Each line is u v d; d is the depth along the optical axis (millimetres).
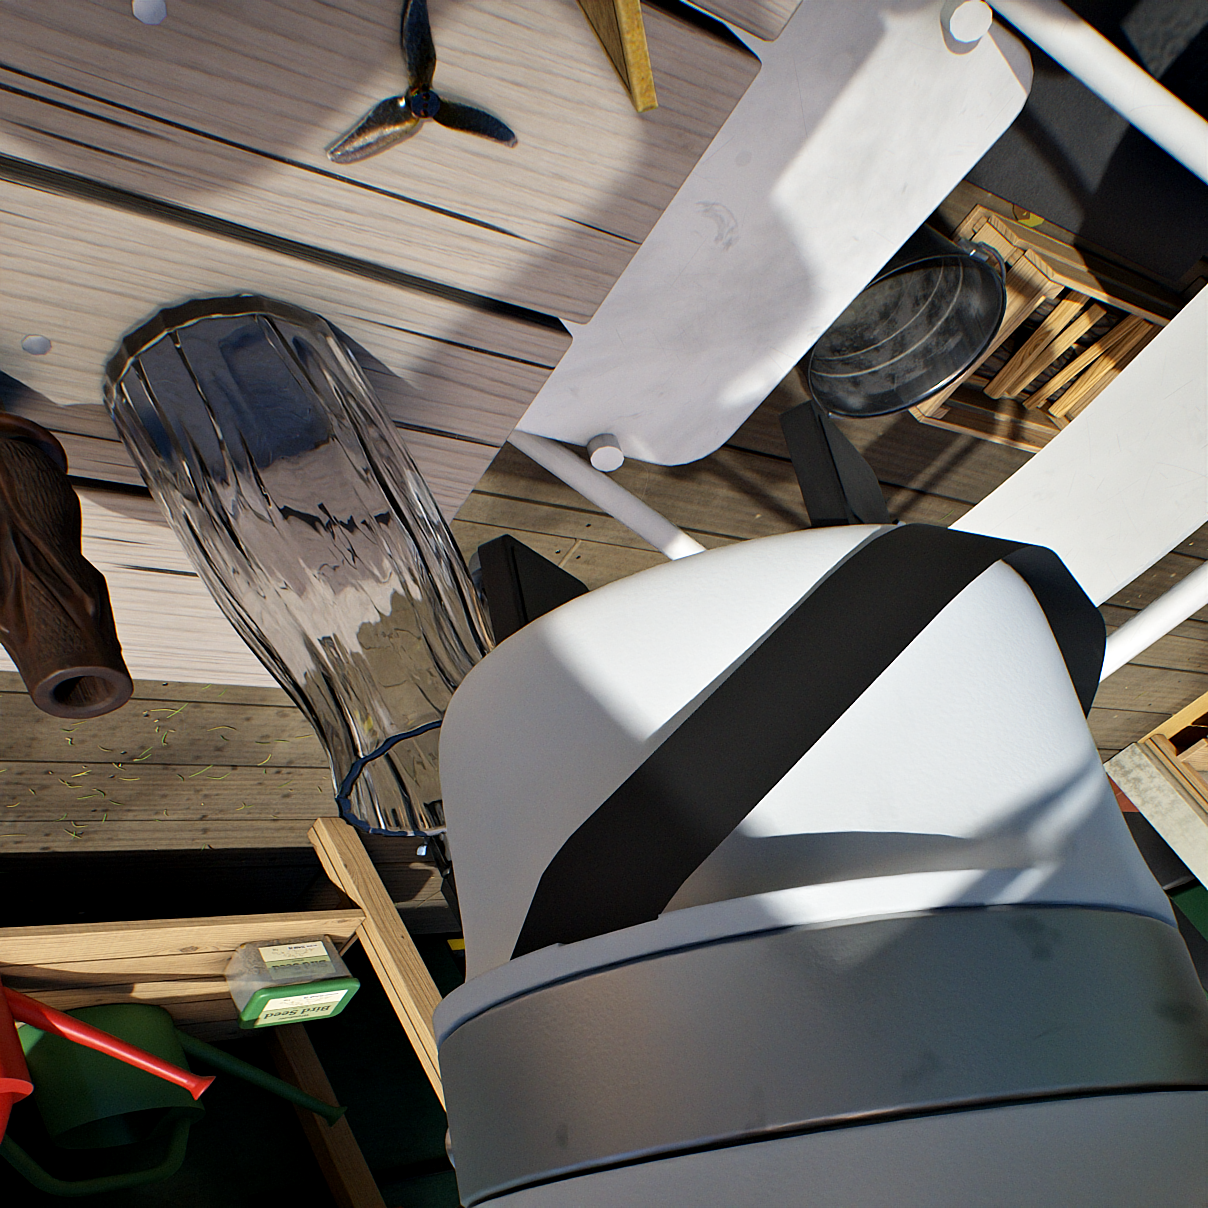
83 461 461
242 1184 2093
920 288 1358
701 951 114
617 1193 111
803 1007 110
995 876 116
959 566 130
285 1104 2226
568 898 121
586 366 856
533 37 384
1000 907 116
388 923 1976
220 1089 2184
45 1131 2537
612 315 825
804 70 720
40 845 1854
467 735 155
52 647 348
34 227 381
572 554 1695
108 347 425
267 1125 2183
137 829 1905
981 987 111
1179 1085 117
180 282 413
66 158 367
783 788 129
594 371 862
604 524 1664
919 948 112
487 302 473
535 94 400
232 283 420
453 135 402
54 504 377
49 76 347
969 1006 110
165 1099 1869
